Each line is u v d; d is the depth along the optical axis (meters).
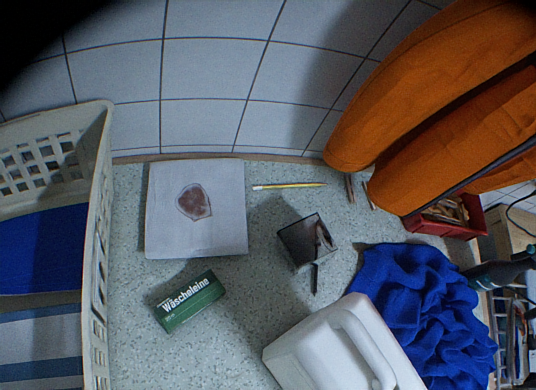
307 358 0.478
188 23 0.309
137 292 0.613
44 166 0.453
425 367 0.752
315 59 0.427
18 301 0.527
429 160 0.498
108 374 0.572
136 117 0.498
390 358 0.508
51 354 0.505
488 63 0.301
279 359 0.561
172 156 0.638
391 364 0.508
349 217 0.751
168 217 0.612
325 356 0.479
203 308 0.629
